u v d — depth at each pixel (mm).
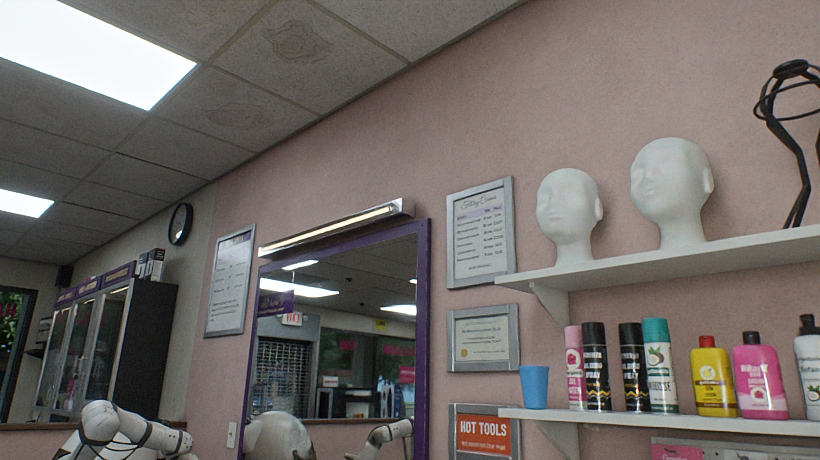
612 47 1480
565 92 1560
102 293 3565
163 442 1685
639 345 1156
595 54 1515
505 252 1574
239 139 2797
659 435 1163
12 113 2595
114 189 3563
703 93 1268
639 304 1261
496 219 1628
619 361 1264
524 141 1628
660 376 1064
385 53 2056
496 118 1734
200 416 2747
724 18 1274
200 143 2858
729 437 1070
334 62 2121
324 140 2494
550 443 1340
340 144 2384
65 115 2600
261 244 2705
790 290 1054
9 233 4678
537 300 1464
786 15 1177
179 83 2294
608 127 1431
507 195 1610
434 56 2044
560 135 1537
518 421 1407
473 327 1595
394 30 1923
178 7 1839
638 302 1264
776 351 1047
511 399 1450
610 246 1347
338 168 2350
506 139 1682
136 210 3981
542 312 1444
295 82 2265
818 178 1064
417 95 2064
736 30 1247
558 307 1349
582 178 1286
